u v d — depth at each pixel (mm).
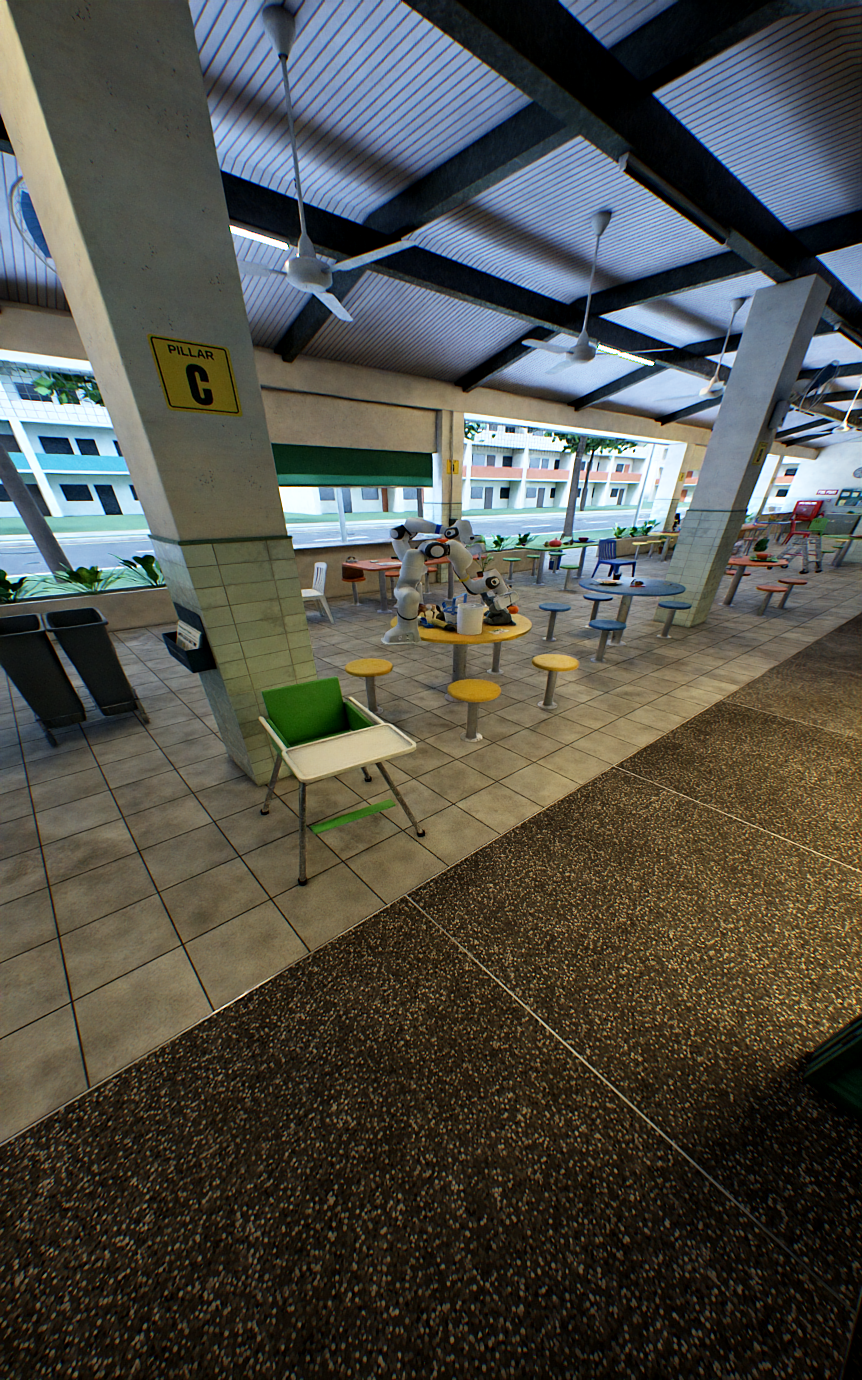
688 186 2462
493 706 3232
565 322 4528
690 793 2305
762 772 2480
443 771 2481
